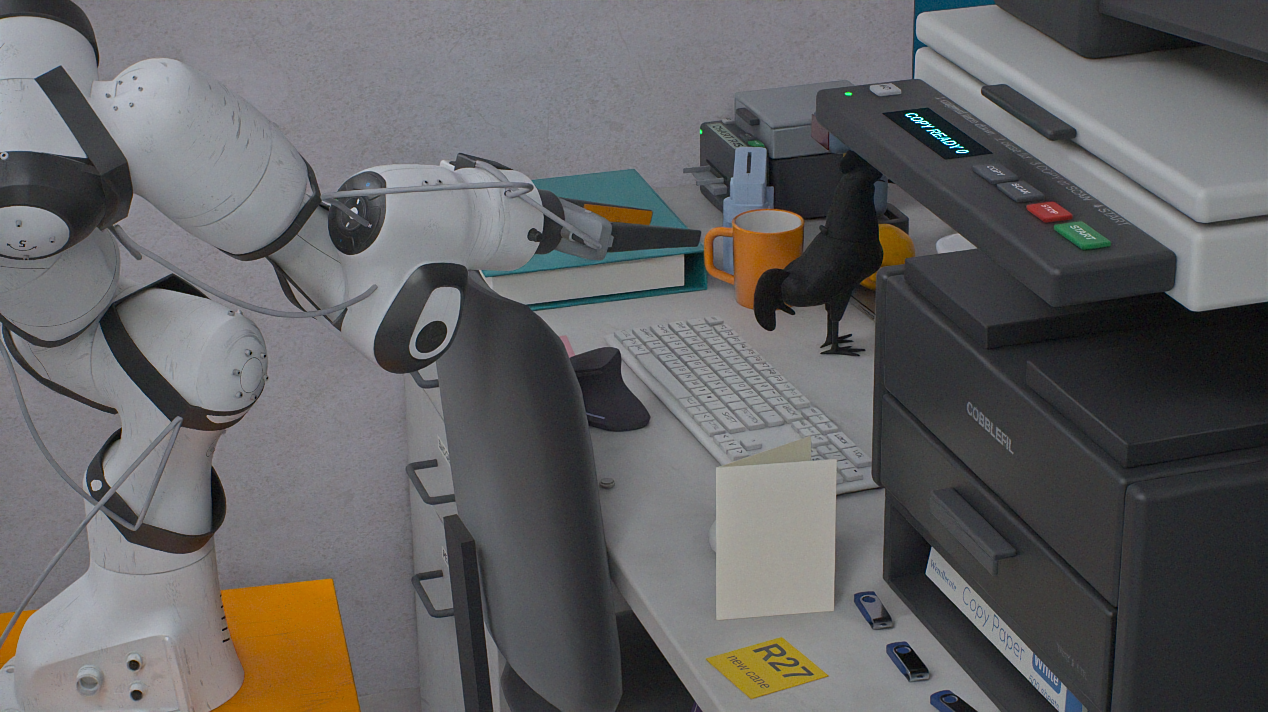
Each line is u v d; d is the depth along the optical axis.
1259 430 1.904
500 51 3.225
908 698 2.196
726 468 2.265
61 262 2.105
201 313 2.224
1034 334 2.089
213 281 3.219
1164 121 1.900
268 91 3.151
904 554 2.367
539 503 2.389
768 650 2.270
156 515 2.294
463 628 2.600
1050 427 1.963
